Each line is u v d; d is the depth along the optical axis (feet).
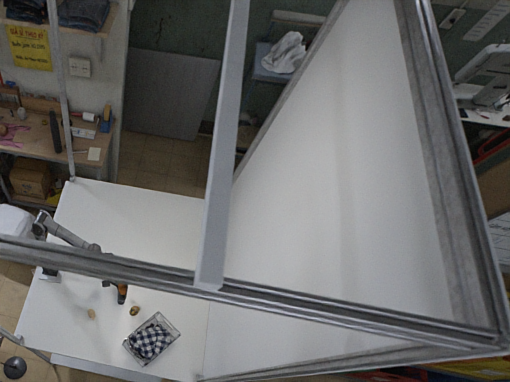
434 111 1.343
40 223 3.058
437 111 1.328
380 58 1.872
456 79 6.143
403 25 1.645
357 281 1.662
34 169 7.398
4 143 6.095
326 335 1.811
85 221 4.820
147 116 9.096
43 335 4.165
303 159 2.550
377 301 1.504
